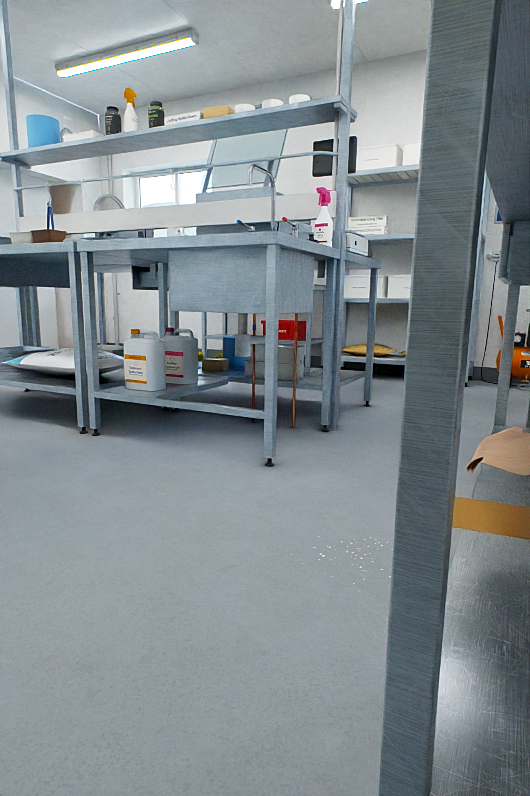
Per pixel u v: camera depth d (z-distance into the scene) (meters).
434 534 0.372
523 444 1.549
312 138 4.777
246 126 2.604
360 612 1.087
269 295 1.912
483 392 3.842
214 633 1.011
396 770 0.417
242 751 0.750
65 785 0.696
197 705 0.833
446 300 0.343
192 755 0.743
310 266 2.296
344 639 1.000
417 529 0.377
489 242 4.247
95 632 1.010
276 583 1.193
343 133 2.372
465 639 0.665
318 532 1.460
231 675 0.900
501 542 0.937
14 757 0.738
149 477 1.890
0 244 2.756
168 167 5.709
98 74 4.798
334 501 1.689
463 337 0.343
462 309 0.339
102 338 4.181
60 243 2.334
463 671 0.608
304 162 4.847
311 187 4.855
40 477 1.874
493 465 1.381
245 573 1.234
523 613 0.724
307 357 4.664
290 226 2.933
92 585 1.174
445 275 0.340
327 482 1.866
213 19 3.832
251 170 2.246
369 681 0.891
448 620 0.704
